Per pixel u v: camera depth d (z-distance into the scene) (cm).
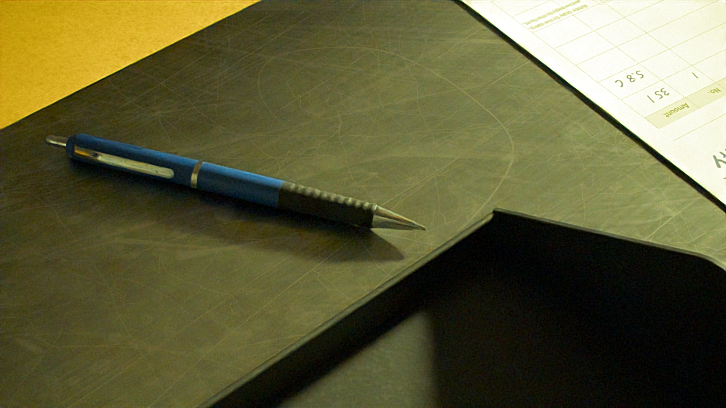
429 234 50.9
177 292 48.4
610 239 45.2
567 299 48.2
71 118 54.6
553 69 57.9
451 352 46.5
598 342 47.0
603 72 57.9
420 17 60.3
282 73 57.2
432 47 58.8
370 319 46.5
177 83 56.4
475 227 48.4
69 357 46.1
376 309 46.4
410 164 53.6
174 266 49.3
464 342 46.8
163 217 51.0
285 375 44.6
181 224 50.8
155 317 47.5
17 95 198.6
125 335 46.9
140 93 55.9
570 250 46.9
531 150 54.4
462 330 47.2
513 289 48.6
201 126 54.6
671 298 44.3
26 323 47.1
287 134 54.5
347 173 53.1
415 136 54.7
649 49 59.2
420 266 47.0
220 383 45.6
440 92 56.7
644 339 46.2
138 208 51.2
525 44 59.0
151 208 51.3
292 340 47.1
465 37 59.4
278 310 48.0
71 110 55.0
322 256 49.9
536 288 48.7
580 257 46.7
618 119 55.8
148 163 51.5
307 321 47.7
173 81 56.5
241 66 57.4
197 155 53.4
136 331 47.1
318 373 45.6
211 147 53.8
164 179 51.9
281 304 48.2
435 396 45.1
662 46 59.4
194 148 53.7
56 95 199.0
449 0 61.2
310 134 54.6
